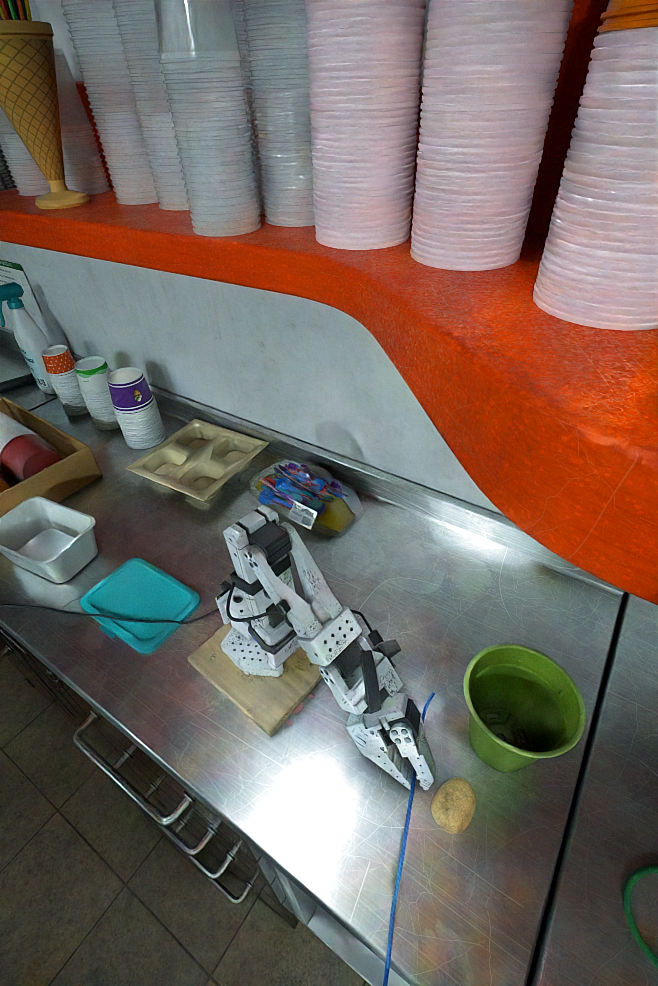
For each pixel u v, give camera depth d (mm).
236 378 951
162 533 831
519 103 329
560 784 522
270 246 478
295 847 487
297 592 727
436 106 346
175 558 786
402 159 422
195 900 1191
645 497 216
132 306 1007
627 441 214
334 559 774
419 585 729
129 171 738
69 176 820
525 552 761
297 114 548
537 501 264
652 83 233
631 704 584
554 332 303
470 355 284
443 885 460
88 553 774
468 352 287
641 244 271
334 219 450
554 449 241
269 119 570
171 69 654
